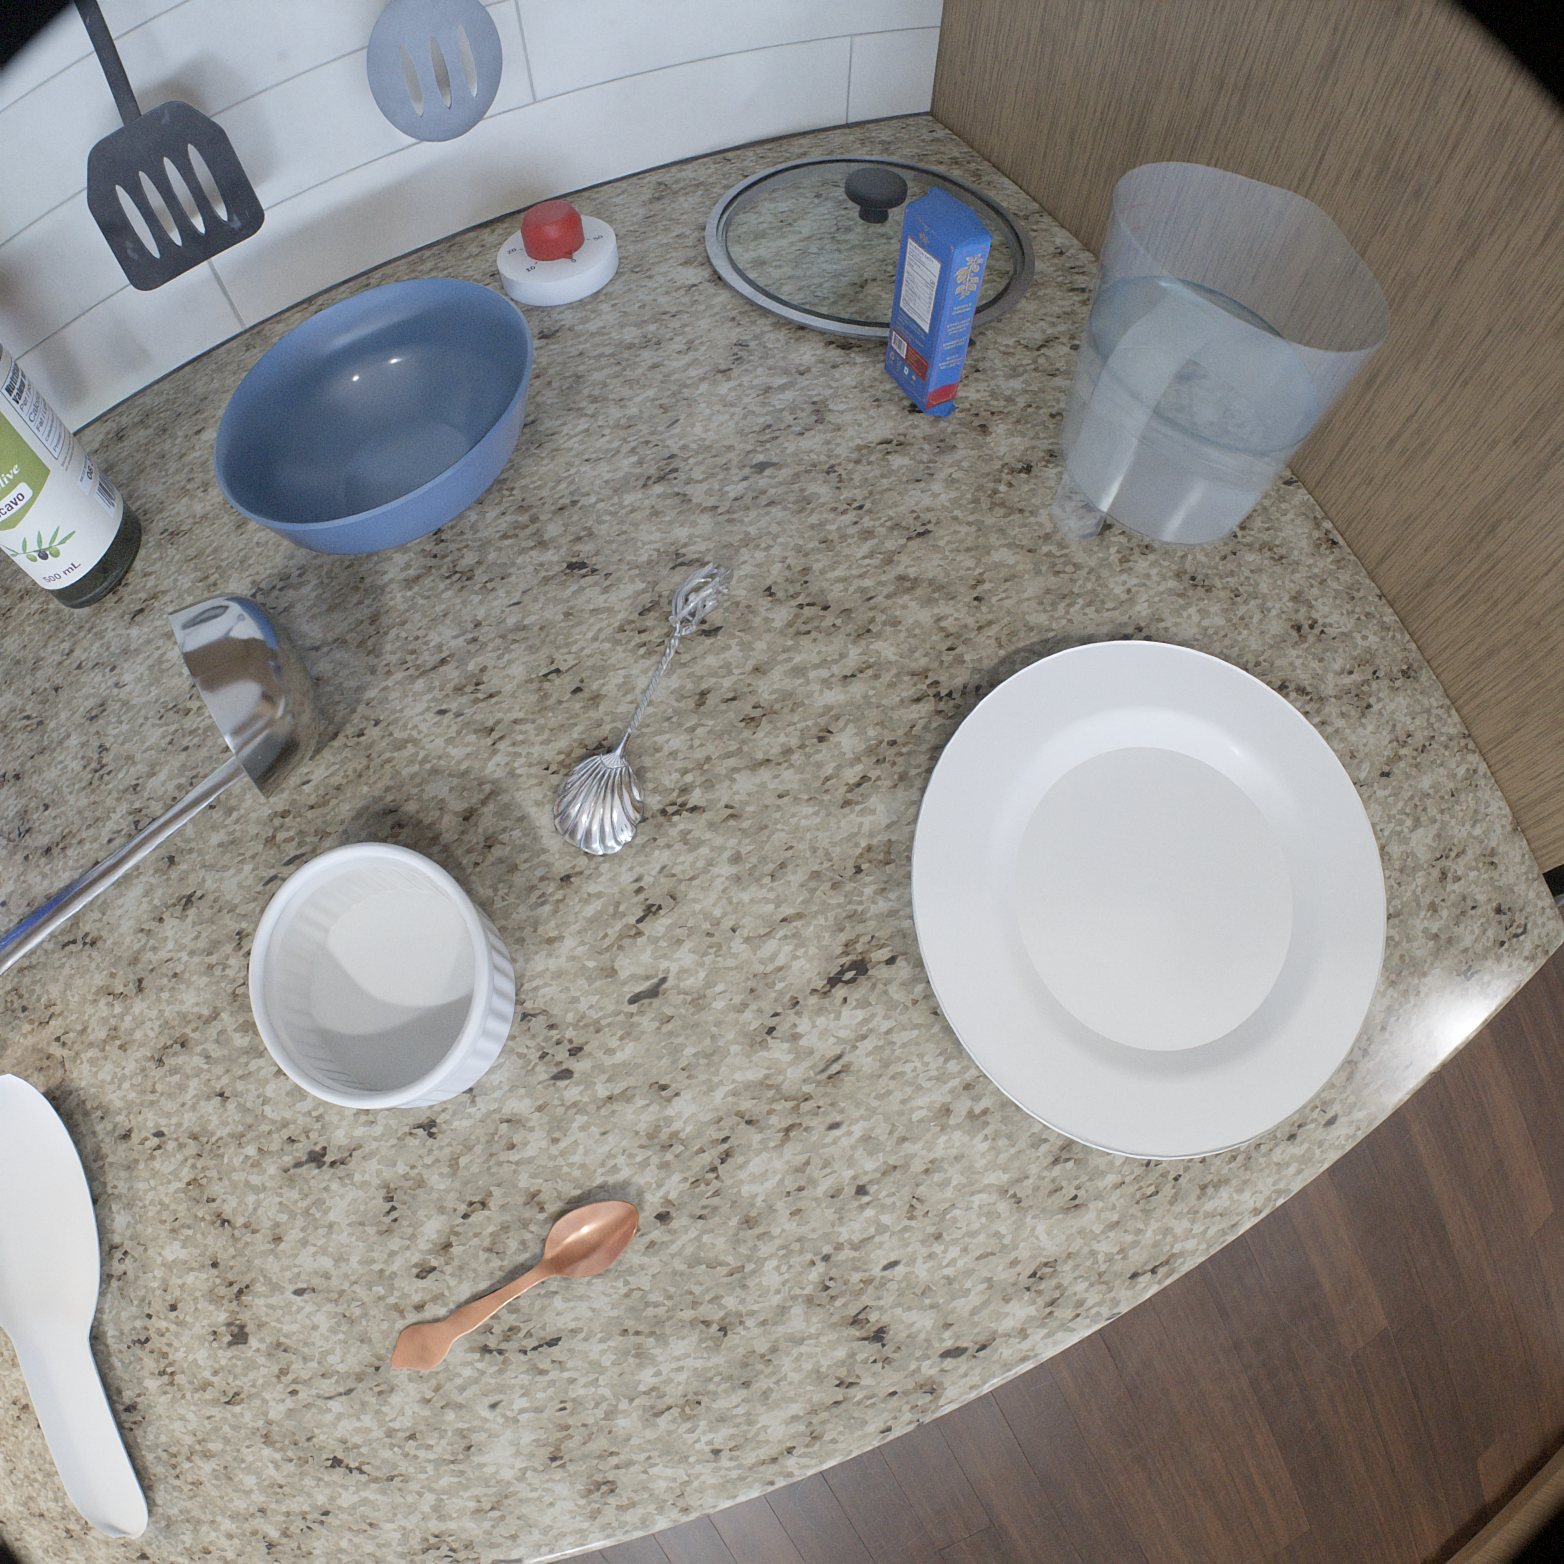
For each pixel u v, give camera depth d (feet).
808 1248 0.996
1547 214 0.647
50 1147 0.984
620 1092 1.057
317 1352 0.937
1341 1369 3.370
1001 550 1.295
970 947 1.055
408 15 0.929
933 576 1.279
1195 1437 3.320
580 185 1.597
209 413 1.431
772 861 1.147
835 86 1.580
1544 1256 3.441
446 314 1.266
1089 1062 1.012
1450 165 0.742
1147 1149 0.968
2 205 0.922
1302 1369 3.393
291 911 0.998
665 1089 1.058
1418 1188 3.657
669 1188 1.020
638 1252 0.995
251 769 1.003
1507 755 1.145
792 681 1.226
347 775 1.188
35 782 1.190
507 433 1.150
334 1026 1.052
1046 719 1.148
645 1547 3.209
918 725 1.205
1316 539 1.318
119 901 1.128
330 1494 0.867
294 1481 0.869
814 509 1.317
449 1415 0.918
